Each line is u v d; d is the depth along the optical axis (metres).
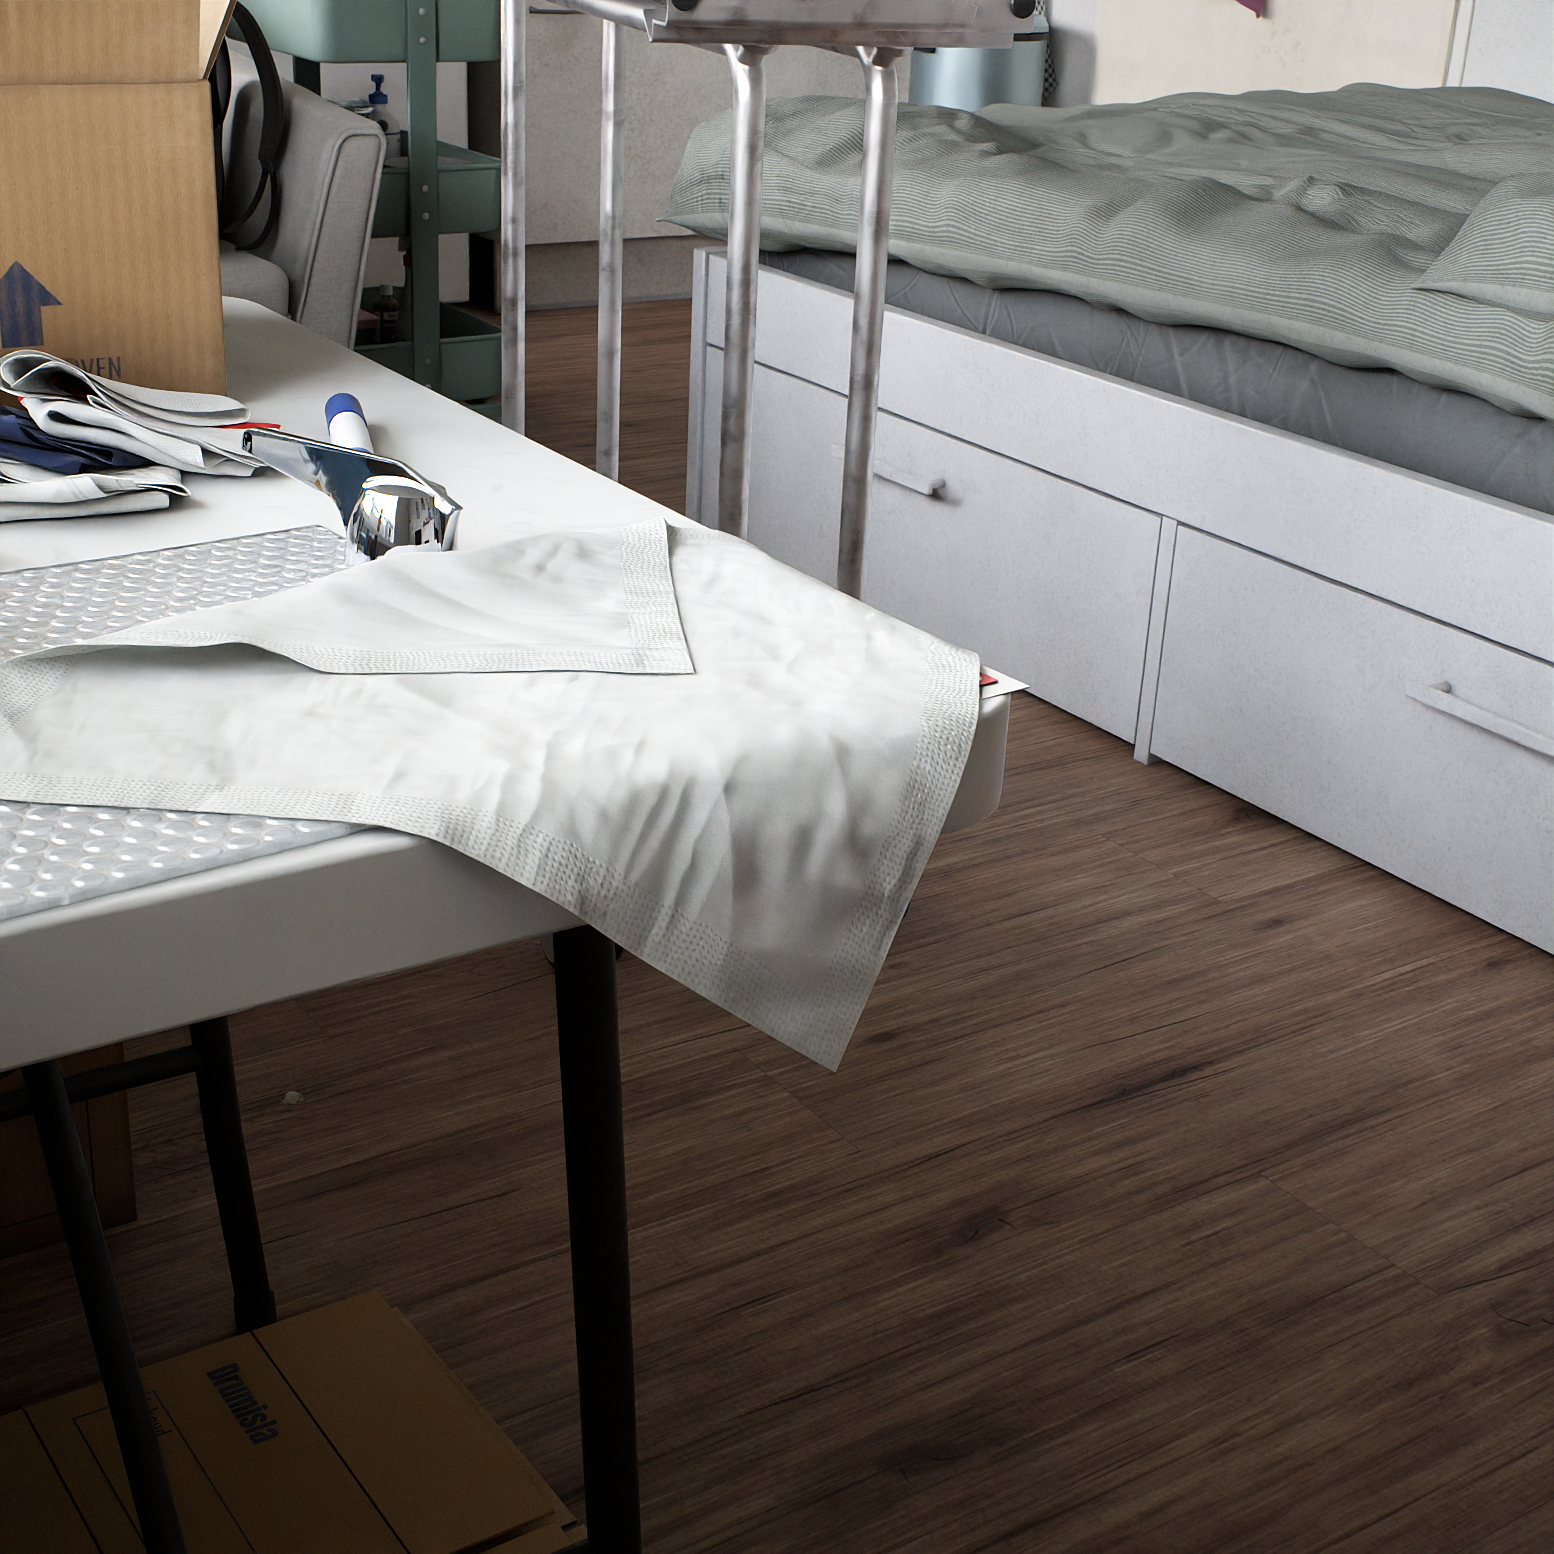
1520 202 2.027
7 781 0.668
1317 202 2.478
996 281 2.666
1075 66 4.908
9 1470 1.330
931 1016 2.033
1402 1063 1.994
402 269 4.633
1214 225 2.386
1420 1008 2.092
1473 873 2.234
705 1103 1.875
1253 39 4.439
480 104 4.747
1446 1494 1.467
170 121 1.047
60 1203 0.948
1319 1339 1.615
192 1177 1.737
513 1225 1.698
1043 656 2.740
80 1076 1.367
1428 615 2.237
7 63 0.997
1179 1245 1.716
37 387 0.994
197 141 1.057
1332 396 2.319
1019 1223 1.733
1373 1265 1.703
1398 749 2.287
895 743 0.749
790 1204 1.742
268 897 0.634
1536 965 2.186
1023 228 2.559
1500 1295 1.675
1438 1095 1.945
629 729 0.731
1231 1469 1.479
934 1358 1.573
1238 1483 1.467
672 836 0.698
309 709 0.734
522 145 2.369
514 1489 1.336
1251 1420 1.527
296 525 0.938
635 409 4.113
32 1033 0.607
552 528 0.952
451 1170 1.763
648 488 3.622
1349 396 2.300
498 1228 1.694
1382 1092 1.945
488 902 0.679
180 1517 1.300
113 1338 0.938
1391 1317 1.644
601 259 2.456
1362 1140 1.870
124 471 0.970
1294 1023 2.053
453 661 0.780
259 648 0.785
